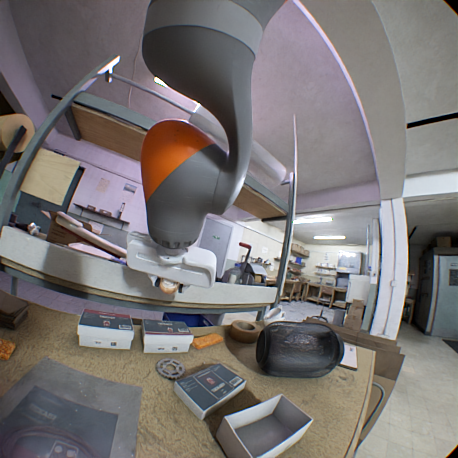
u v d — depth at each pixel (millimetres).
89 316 254
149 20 52
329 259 5548
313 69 703
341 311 2599
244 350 406
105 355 215
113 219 2558
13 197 218
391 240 1256
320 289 4942
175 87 116
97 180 2356
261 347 314
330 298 4691
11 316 111
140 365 233
